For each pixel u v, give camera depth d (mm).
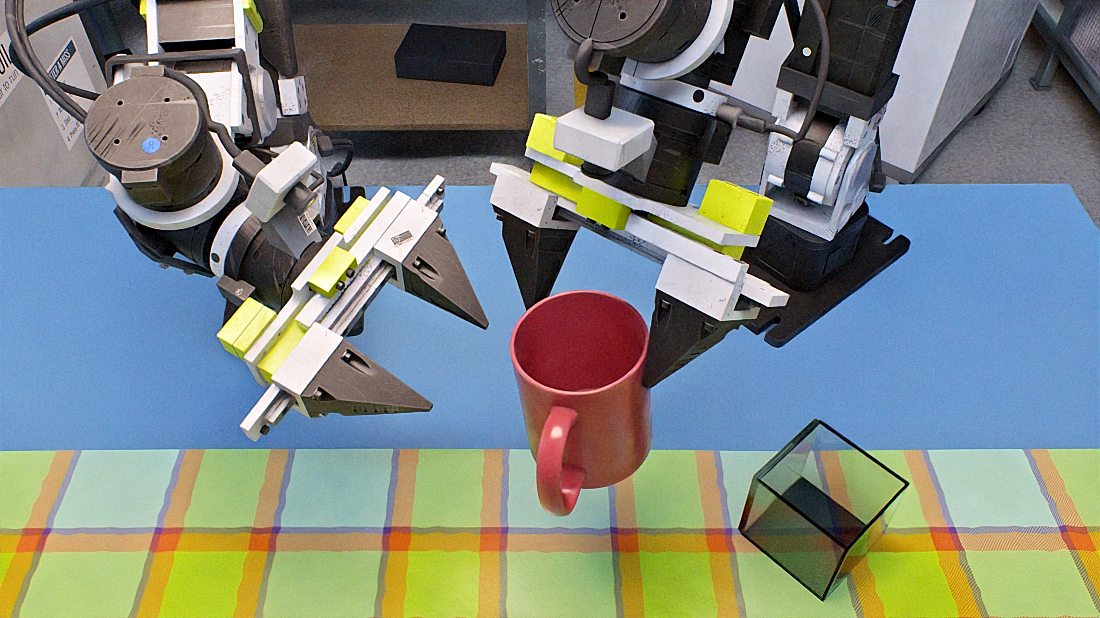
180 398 787
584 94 2601
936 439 755
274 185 492
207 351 824
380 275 568
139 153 478
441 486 723
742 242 470
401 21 2894
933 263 902
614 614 649
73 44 1527
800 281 851
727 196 476
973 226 941
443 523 700
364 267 562
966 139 2448
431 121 2066
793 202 834
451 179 2333
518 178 541
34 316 855
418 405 538
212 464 738
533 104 2011
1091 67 2343
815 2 444
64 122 1497
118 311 859
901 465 736
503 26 2361
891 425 765
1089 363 812
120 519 703
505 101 2121
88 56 1578
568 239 553
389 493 719
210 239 557
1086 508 708
